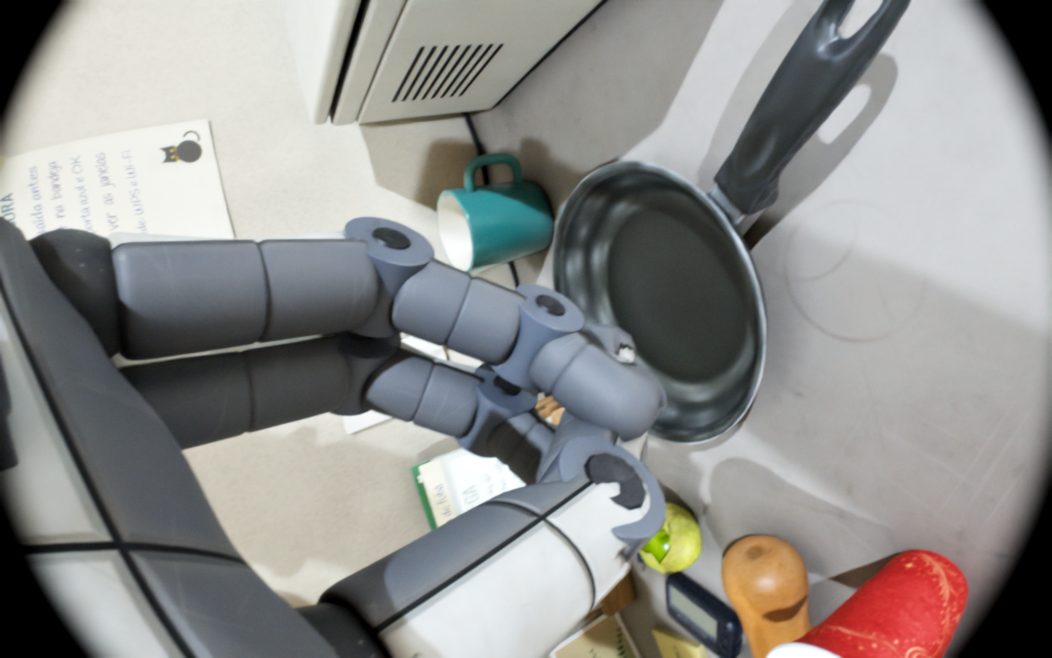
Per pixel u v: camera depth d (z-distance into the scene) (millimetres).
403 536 503
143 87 406
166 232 413
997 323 187
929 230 204
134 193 401
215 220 432
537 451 101
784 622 289
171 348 64
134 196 401
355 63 319
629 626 570
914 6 179
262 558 439
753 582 294
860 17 201
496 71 399
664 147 328
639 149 348
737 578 303
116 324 57
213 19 435
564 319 96
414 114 446
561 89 403
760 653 306
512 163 443
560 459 77
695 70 288
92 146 384
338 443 478
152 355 63
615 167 320
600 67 357
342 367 95
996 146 169
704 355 344
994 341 190
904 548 249
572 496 71
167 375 72
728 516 372
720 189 260
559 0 307
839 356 261
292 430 459
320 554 464
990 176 175
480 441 107
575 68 381
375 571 53
